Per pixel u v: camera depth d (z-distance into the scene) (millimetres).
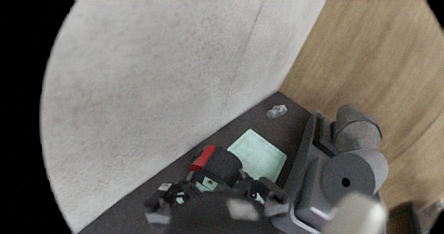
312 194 154
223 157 177
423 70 219
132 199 126
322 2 351
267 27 205
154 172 179
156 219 67
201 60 141
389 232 535
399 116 377
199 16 95
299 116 549
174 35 89
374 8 261
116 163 97
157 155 167
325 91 573
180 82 134
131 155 117
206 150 184
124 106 84
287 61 488
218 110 264
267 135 373
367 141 225
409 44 227
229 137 314
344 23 380
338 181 140
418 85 262
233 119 381
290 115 522
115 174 99
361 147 238
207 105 217
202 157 172
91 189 64
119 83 69
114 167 95
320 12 412
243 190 109
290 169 306
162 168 196
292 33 328
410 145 361
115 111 77
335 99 560
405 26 203
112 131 81
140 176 148
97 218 67
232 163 180
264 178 147
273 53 314
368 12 288
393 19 228
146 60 82
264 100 532
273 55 323
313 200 144
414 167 354
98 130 65
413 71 261
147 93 102
